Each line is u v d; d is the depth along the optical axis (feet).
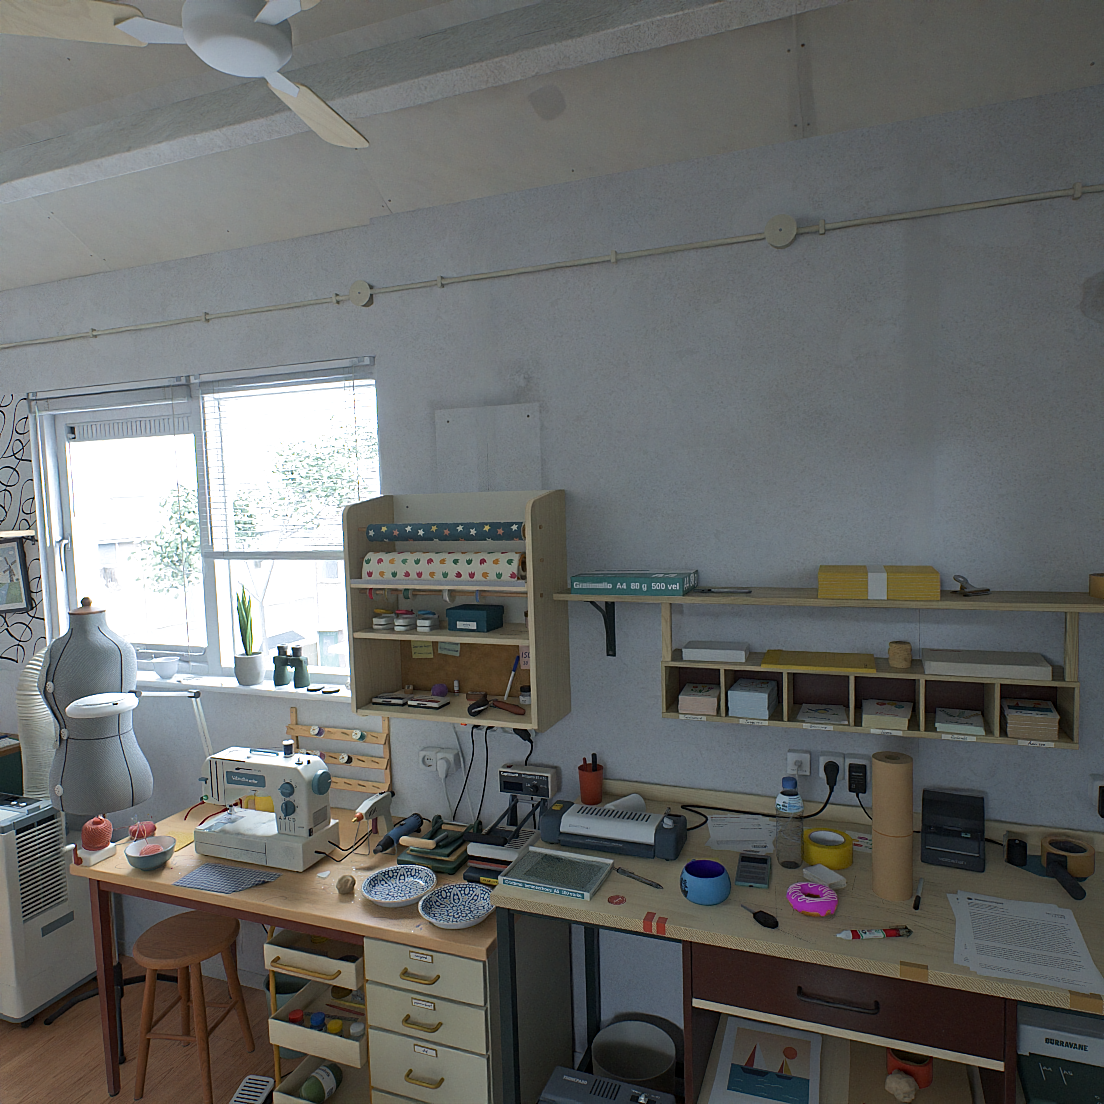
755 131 6.588
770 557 6.957
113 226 8.842
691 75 6.232
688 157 6.912
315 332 8.580
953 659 6.084
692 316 7.030
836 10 5.632
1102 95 5.819
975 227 6.182
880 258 6.444
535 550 6.918
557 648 7.412
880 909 5.428
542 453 7.658
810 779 6.989
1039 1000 4.535
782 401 6.812
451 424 7.991
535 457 7.688
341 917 6.530
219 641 9.557
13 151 7.985
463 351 7.875
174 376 9.352
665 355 7.146
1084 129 5.875
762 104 6.362
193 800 9.704
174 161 7.163
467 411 7.914
